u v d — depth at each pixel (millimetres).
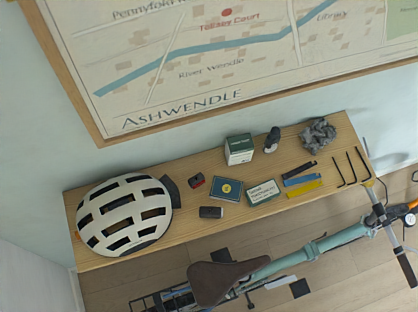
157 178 1180
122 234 1013
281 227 2295
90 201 1037
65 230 1490
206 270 1264
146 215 1135
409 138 1904
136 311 2095
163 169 1191
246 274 1263
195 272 1261
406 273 1229
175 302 1596
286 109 1142
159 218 1055
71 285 2035
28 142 864
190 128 1060
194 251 2234
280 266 1761
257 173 1191
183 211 1141
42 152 923
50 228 1418
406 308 2104
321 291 2150
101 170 1116
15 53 614
